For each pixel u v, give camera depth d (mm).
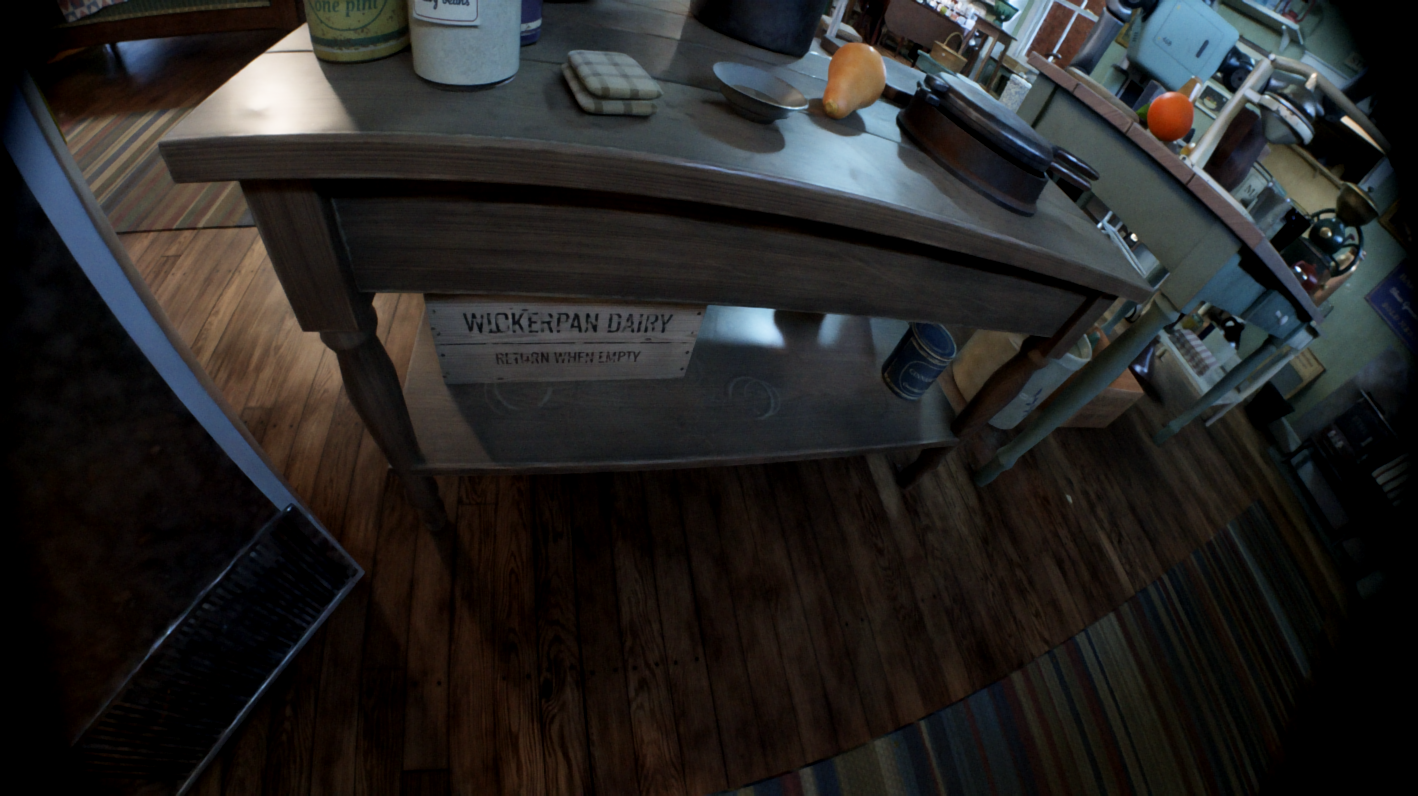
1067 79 731
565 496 772
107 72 1167
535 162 257
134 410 219
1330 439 1678
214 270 808
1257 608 1073
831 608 772
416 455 528
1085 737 698
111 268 178
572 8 458
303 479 641
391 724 496
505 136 245
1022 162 417
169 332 290
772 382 781
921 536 915
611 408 663
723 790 561
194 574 306
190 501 285
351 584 557
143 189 867
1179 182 577
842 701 676
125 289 191
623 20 467
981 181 434
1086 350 1049
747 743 608
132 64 1241
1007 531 985
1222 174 635
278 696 459
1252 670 895
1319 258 773
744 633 711
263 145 198
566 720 569
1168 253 609
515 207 316
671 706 617
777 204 316
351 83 249
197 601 314
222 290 787
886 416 809
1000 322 560
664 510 807
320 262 287
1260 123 549
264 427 664
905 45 5524
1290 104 443
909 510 948
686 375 739
